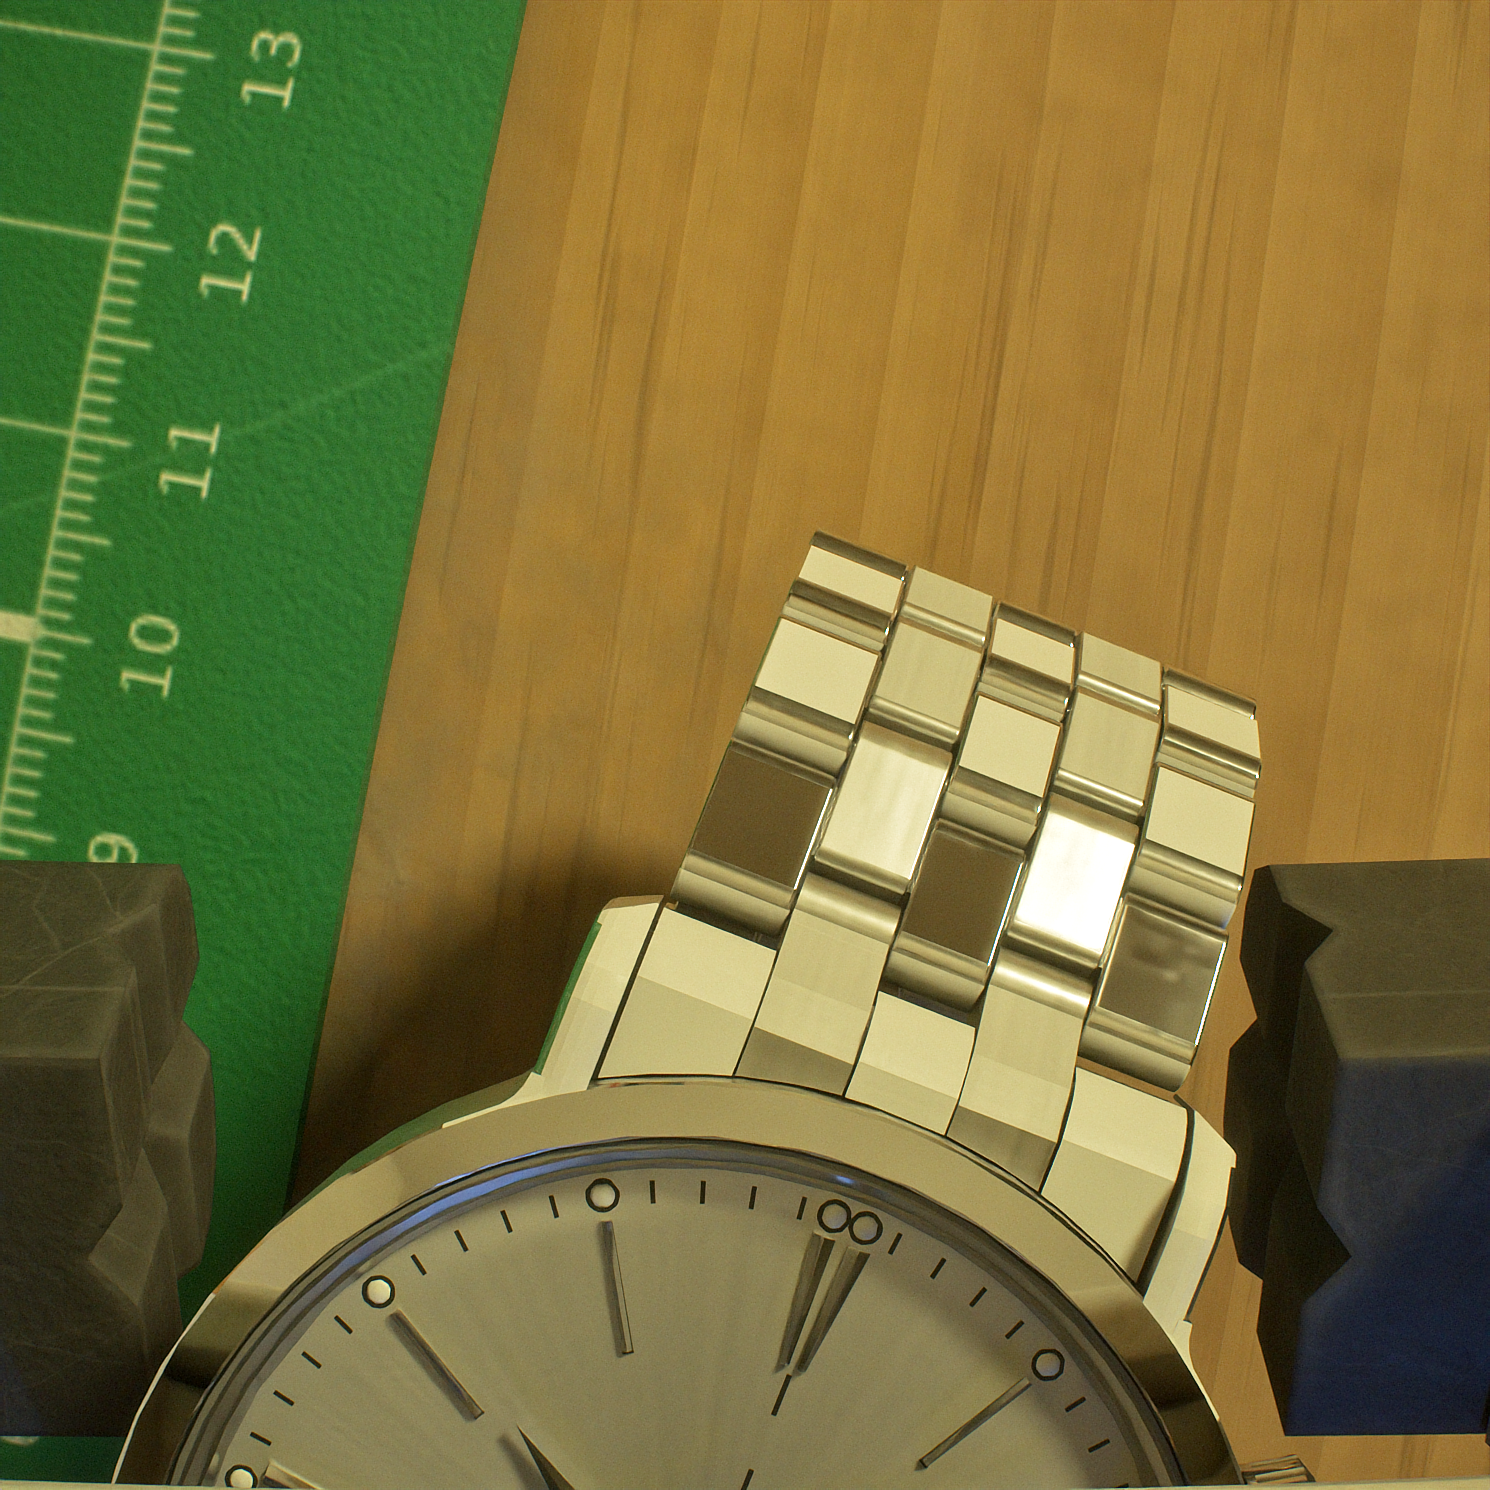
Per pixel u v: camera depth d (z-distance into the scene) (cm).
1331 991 9.8
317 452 13.3
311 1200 8.9
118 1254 9.9
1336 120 13.5
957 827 9.8
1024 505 13.6
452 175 13.2
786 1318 9.2
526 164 13.6
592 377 13.6
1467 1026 9.5
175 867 10.7
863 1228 9.1
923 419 13.6
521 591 13.6
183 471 13.3
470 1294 9.2
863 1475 9.2
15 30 13.3
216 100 13.2
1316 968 9.9
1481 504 13.5
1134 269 13.5
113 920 10.2
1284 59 13.5
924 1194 8.9
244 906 13.3
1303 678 13.6
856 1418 9.2
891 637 10.3
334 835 13.3
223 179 13.3
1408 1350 10.0
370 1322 9.2
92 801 13.3
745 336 13.6
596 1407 9.2
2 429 13.3
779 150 13.6
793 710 9.9
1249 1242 11.1
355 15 13.2
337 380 13.3
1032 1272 8.9
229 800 13.3
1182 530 13.6
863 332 13.6
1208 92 13.5
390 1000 13.6
